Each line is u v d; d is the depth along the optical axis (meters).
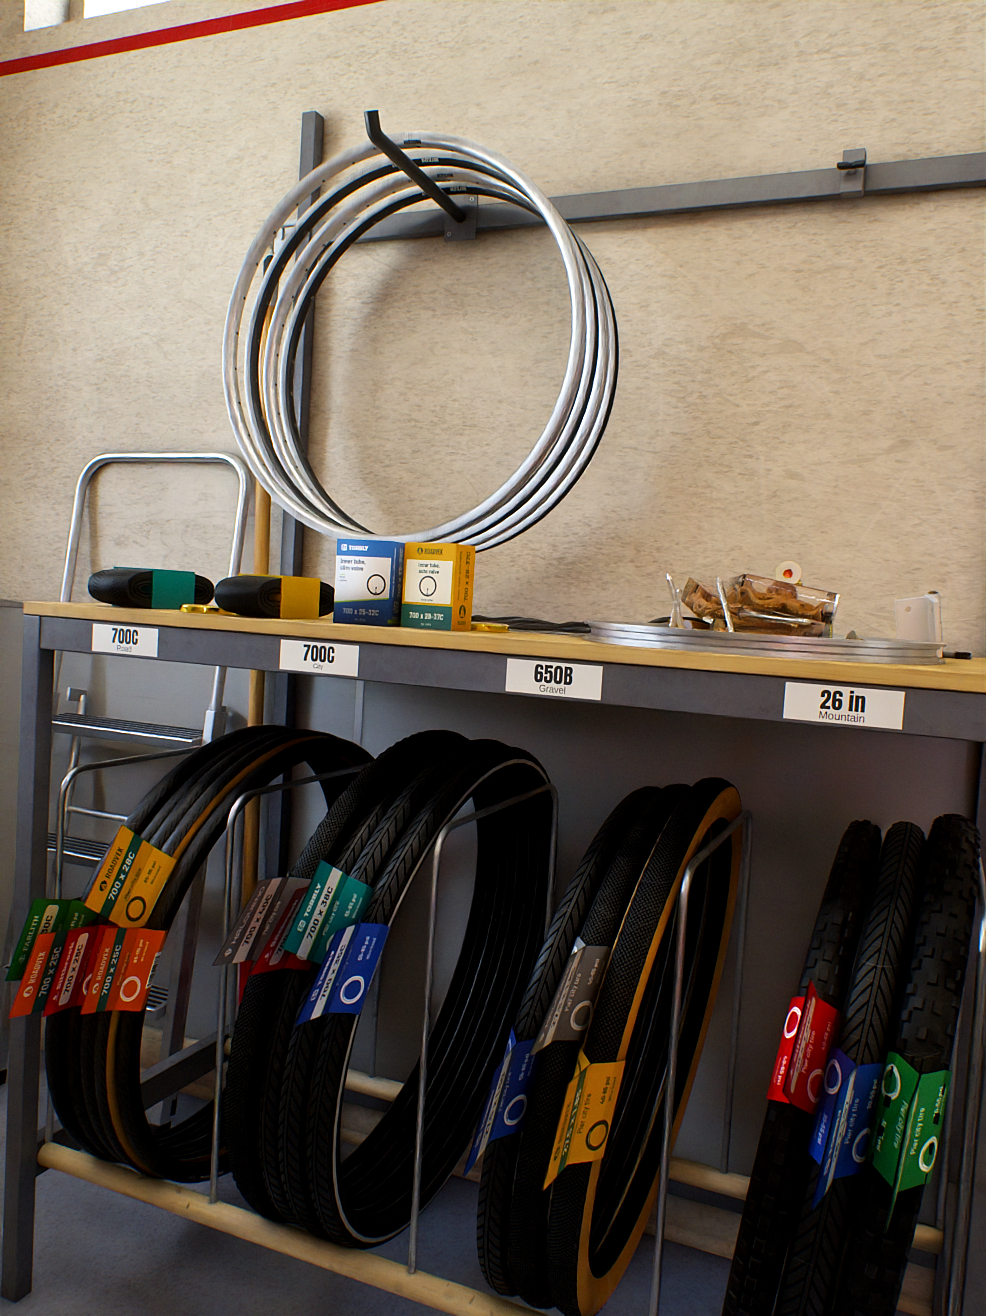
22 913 1.443
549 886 1.623
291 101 1.967
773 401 1.632
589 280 1.539
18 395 2.266
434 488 1.872
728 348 1.657
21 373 2.260
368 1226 1.325
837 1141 0.911
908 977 1.006
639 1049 1.645
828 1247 0.950
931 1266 1.549
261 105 1.994
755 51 1.627
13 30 2.241
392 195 1.888
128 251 2.133
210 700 2.082
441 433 1.863
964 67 1.511
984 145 1.504
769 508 1.639
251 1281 1.549
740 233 1.644
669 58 1.681
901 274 1.553
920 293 1.543
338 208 1.934
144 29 2.100
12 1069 1.460
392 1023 1.937
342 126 1.925
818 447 1.607
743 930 1.507
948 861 1.092
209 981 2.103
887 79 1.553
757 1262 0.981
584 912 1.146
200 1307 1.487
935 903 1.040
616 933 1.117
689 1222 1.710
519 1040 1.088
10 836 2.312
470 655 1.162
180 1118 2.007
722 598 1.179
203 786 1.398
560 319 1.767
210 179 2.047
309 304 1.865
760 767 1.655
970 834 1.158
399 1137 1.610
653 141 1.695
